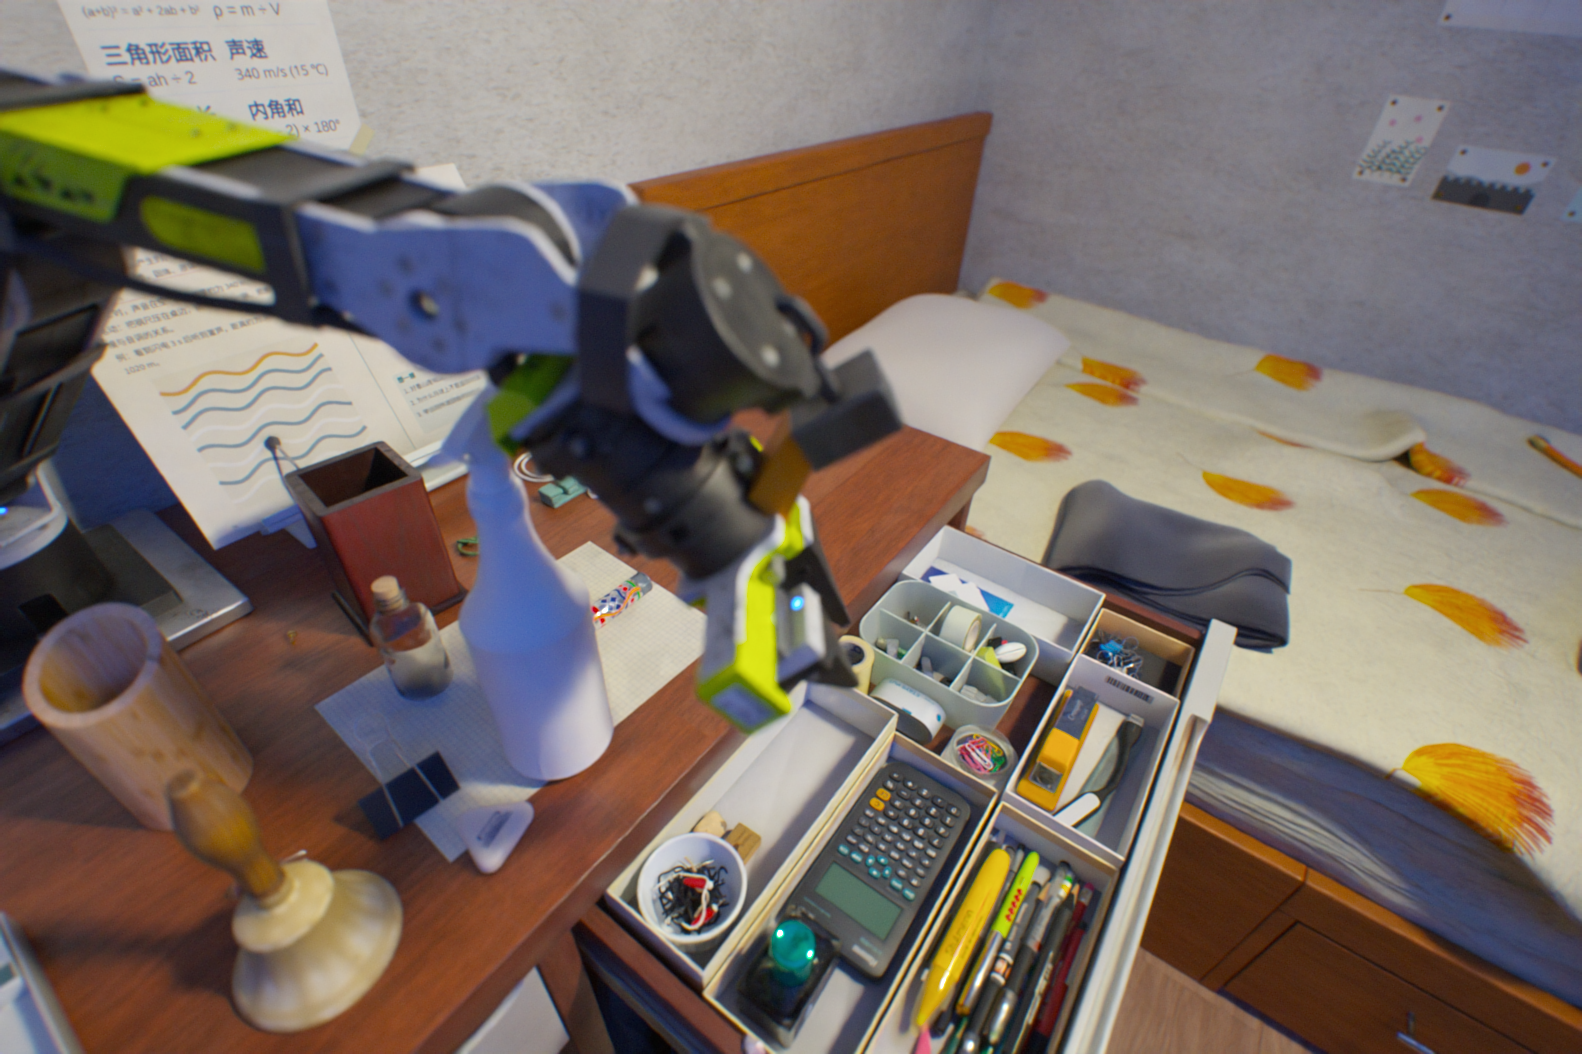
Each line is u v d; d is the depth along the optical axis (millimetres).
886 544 678
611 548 656
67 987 356
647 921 469
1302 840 857
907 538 687
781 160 1147
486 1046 410
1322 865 858
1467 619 930
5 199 263
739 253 255
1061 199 1755
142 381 544
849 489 749
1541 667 865
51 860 406
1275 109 1432
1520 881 737
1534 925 750
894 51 1393
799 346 266
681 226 233
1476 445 1285
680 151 1048
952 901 516
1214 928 983
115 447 636
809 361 268
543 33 810
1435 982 814
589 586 613
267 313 254
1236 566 926
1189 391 1410
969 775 572
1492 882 757
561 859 424
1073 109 1645
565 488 703
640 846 461
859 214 1424
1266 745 834
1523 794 719
